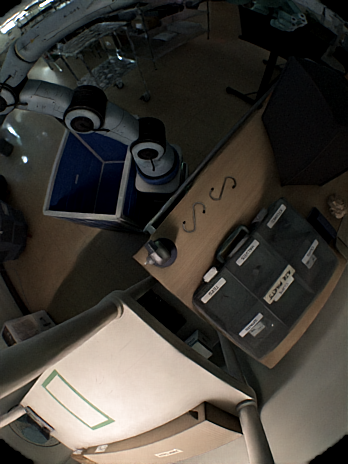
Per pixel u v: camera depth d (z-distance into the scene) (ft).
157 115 5.072
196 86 5.078
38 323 3.904
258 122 1.419
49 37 0.446
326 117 0.599
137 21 3.465
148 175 2.367
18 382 0.249
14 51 0.402
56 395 1.024
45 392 1.039
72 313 4.581
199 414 0.780
